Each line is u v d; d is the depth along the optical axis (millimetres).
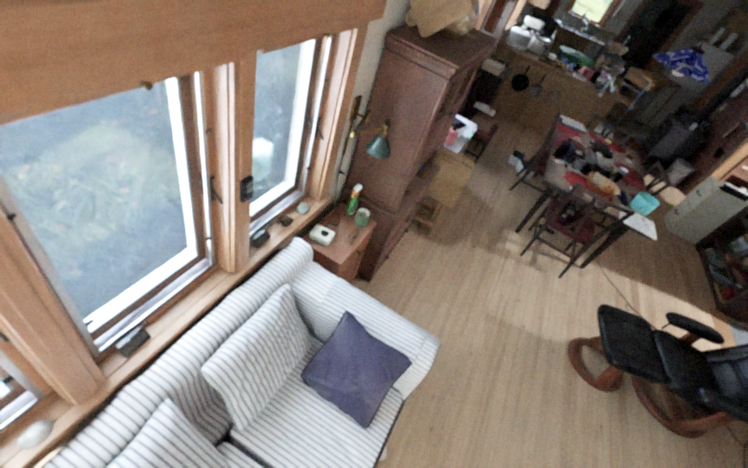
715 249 4460
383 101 1925
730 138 5460
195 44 764
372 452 1616
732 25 6966
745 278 3930
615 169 3522
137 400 1200
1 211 670
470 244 3438
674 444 2559
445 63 1664
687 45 7267
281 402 1647
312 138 1781
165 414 1200
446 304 2849
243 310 1534
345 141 2004
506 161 4842
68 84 593
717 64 6834
